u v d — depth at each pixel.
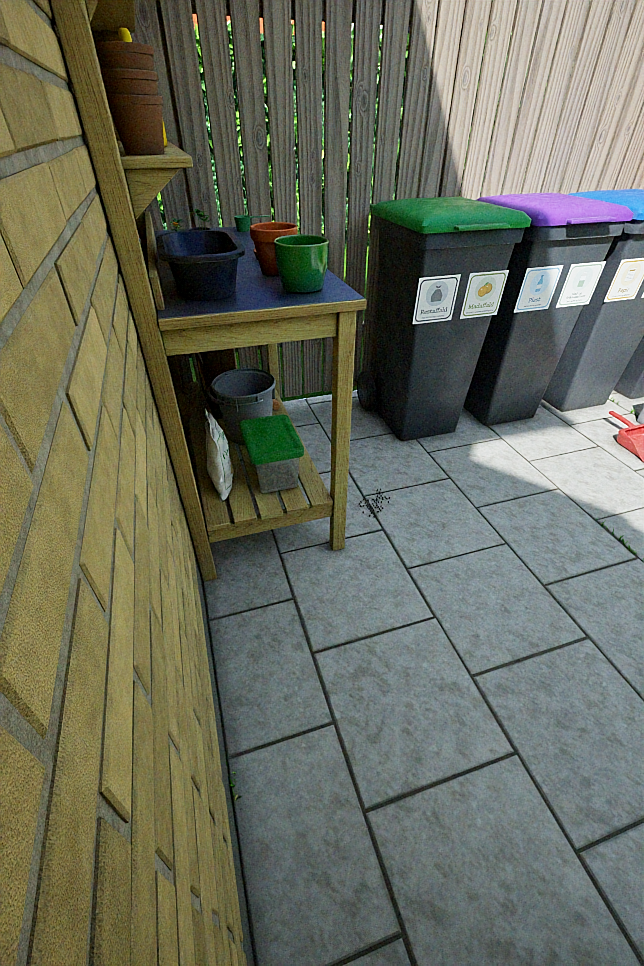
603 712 1.148
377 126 1.738
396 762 1.057
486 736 1.103
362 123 1.715
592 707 1.157
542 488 1.850
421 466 1.966
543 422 2.257
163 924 0.312
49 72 0.558
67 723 0.223
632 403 2.409
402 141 1.793
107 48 0.731
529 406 2.225
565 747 1.083
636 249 1.810
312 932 0.835
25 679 0.192
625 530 1.659
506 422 2.255
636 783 1.024
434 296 1.669
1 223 0.273
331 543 1.573
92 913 0.215
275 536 1.634
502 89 1.794
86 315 0.485
